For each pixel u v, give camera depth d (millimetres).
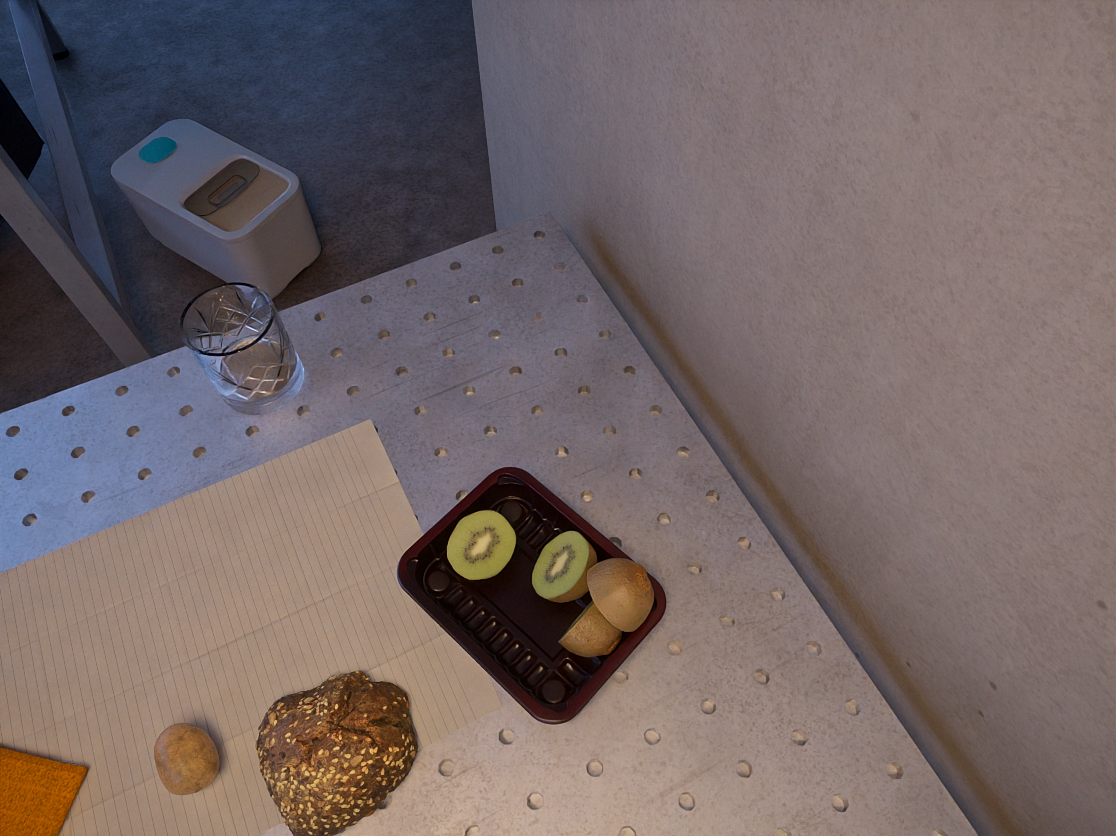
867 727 639
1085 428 417
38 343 1790
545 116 934
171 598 697
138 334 1590
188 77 2245
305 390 804
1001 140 394
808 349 622
